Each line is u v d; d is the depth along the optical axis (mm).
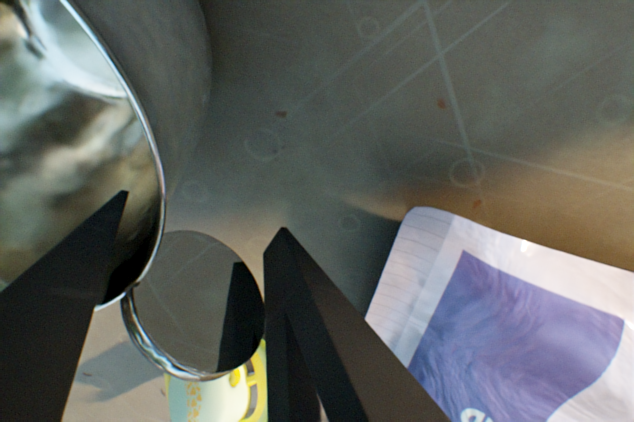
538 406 148
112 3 74
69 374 64
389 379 89
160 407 256
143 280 94
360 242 170
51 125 139
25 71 137
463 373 153
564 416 146
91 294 75
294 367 103
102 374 246
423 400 88
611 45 121
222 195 167
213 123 151
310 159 153
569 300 134
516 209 153
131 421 270
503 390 150
